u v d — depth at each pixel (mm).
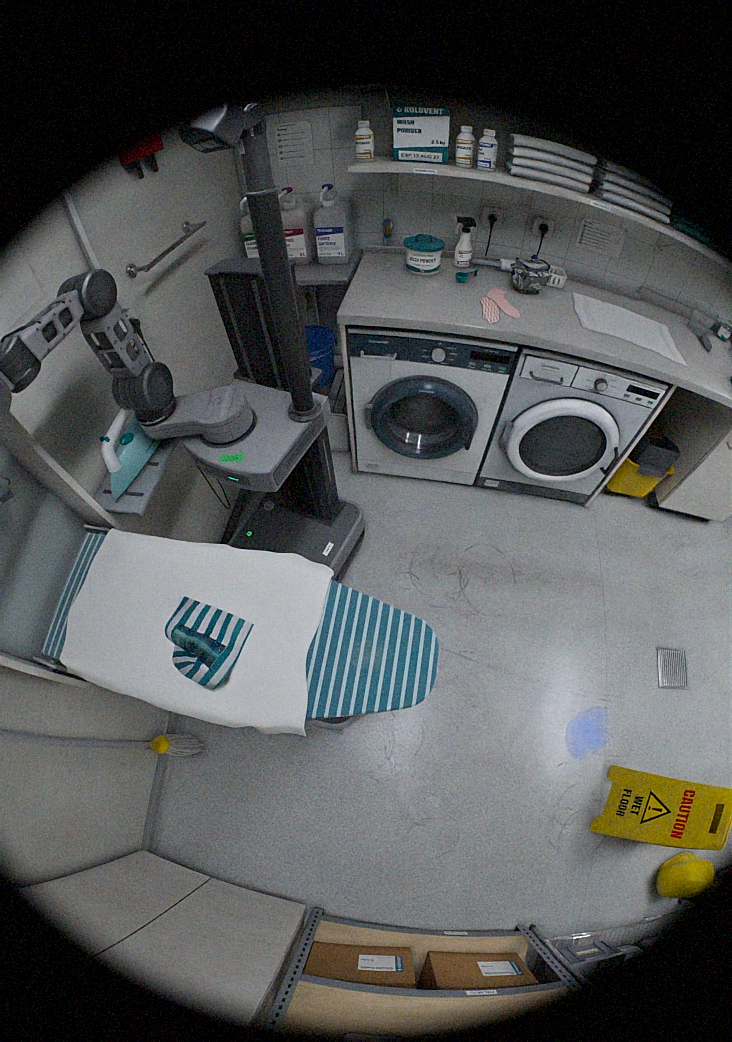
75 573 800
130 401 733
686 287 1086
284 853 1241
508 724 1422
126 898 755
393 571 1727
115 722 1068
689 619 1546
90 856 861
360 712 659
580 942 969
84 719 920
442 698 1483
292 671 692
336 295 1625
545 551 1739
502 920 1074
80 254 599
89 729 940
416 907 1130
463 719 1443
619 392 1171
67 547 824
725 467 1319
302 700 669
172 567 794
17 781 636
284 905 1034
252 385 966
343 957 900
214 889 1022
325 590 757
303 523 1559
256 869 1210
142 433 885
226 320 810
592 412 1252
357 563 1751
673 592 1612
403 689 673
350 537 1526
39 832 670
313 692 676
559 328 1079
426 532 1805
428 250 1129
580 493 1758
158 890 882
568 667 1503
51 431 712
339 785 1355
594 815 1227
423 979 868
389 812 1303
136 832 1143
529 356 1153
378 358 1255
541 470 1634
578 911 1045
